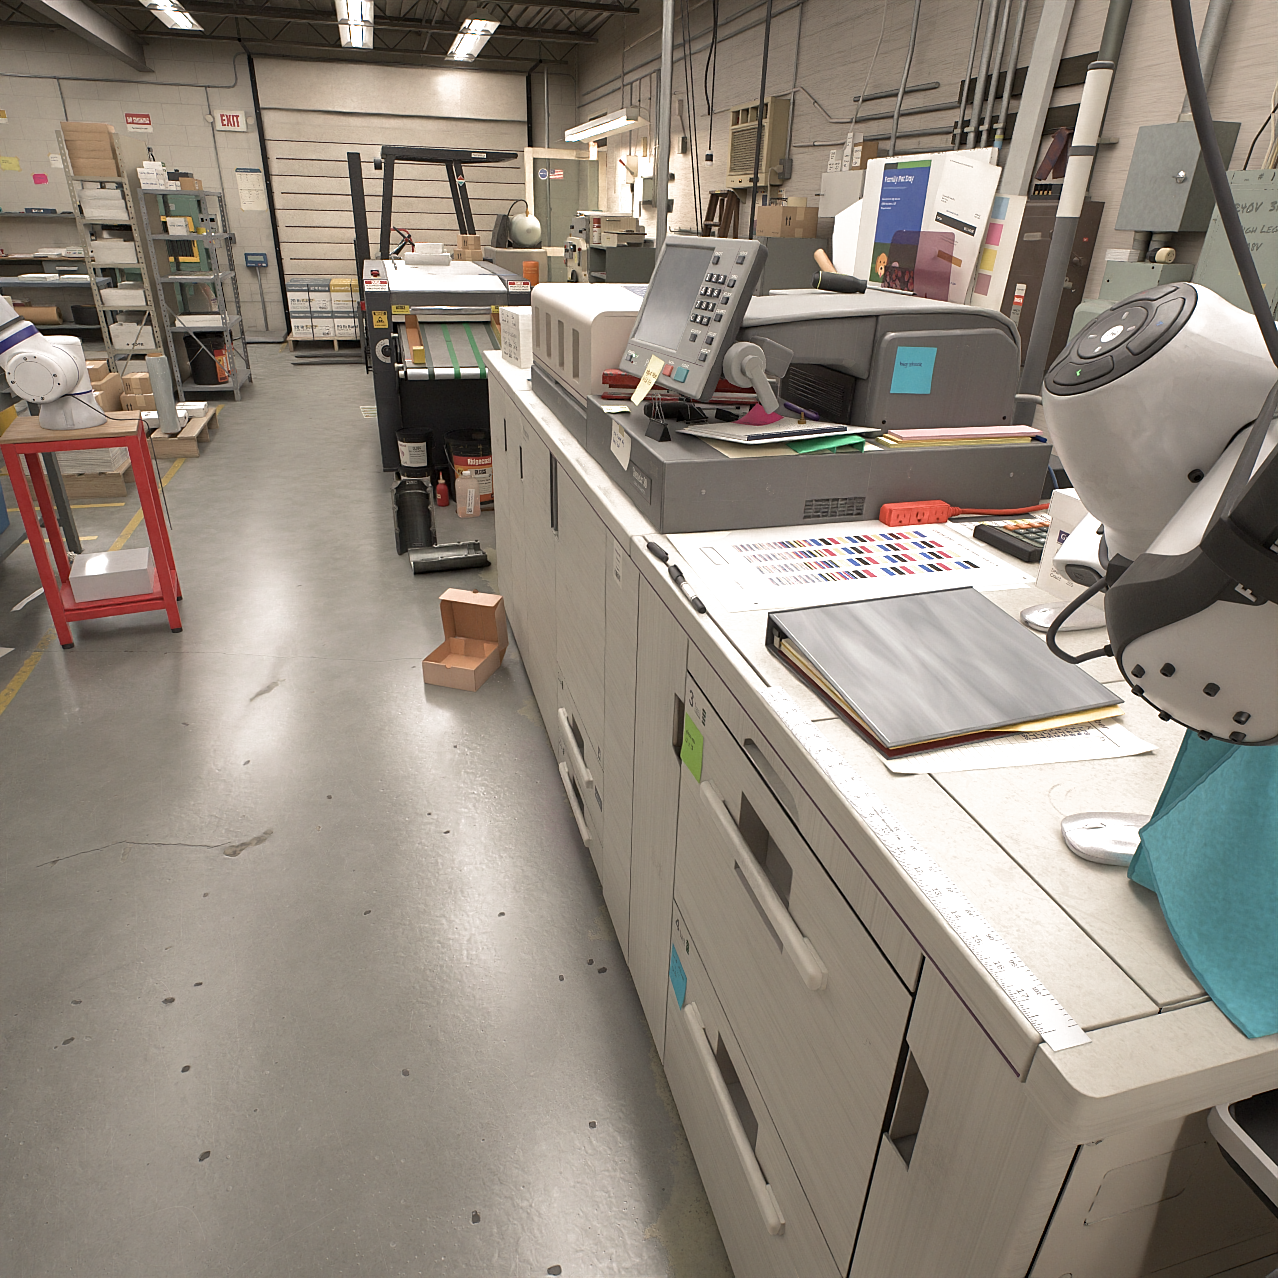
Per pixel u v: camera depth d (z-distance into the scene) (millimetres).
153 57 9307
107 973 1829
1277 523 265
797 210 4918
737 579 1234
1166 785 640
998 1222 635
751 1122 1261
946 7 3903
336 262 10548
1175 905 613
